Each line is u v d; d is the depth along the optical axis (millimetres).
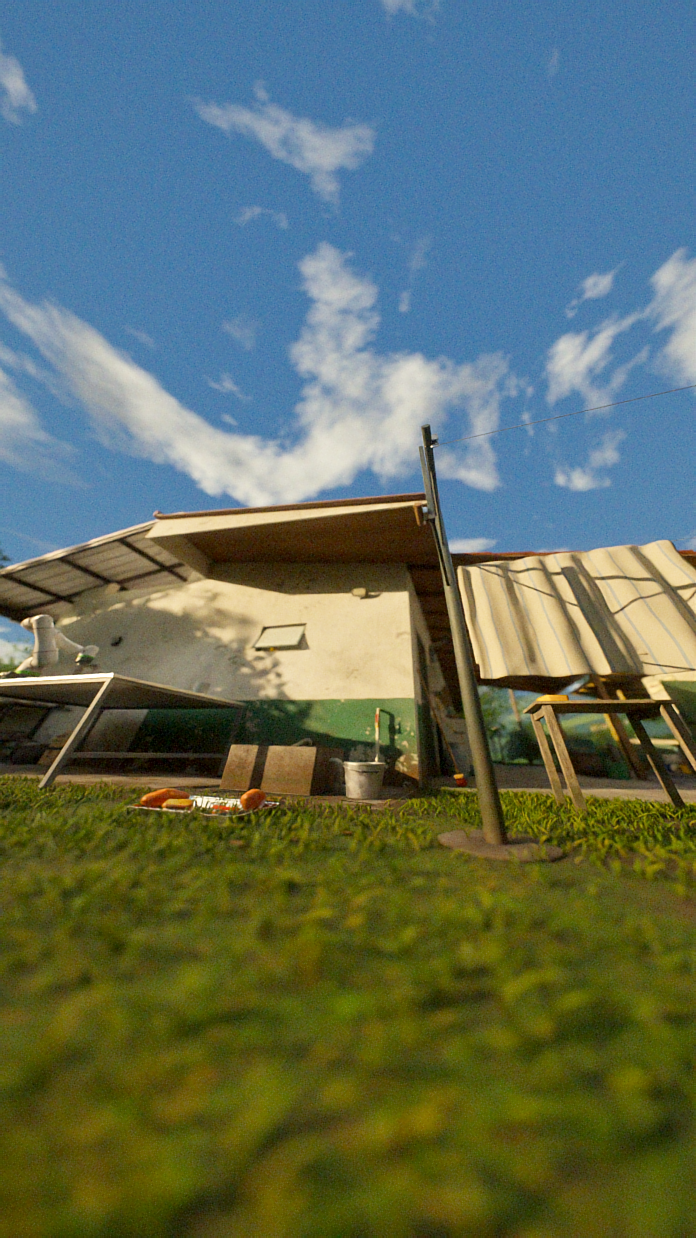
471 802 1588
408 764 2306
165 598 4671
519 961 359
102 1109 199
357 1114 201
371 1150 180
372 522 3146
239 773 1780
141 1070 221
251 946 368
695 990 323
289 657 3277
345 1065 232
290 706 2894
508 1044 254
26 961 330
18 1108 195
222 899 452
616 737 9341
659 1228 145
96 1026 257
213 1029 258
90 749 3208
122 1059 231
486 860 705
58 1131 180
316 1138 188
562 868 671
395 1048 247
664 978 339
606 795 2135
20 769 2506
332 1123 196
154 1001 284
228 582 4489
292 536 3727
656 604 1590
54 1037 233
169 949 358
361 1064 234
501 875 618
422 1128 195
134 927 398
